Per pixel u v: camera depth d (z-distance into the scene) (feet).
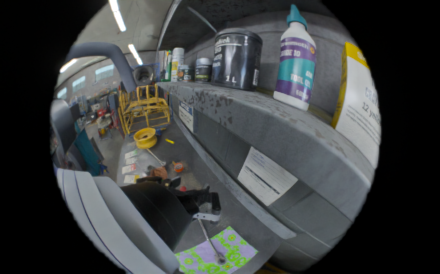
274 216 0.866
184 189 1.359
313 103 0.459
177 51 1.208
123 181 1.153
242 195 1.242
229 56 0.428
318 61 0.290
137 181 0.320
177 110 3.622
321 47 0.196
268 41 0.568
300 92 0.243
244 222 0.980
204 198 0.435
